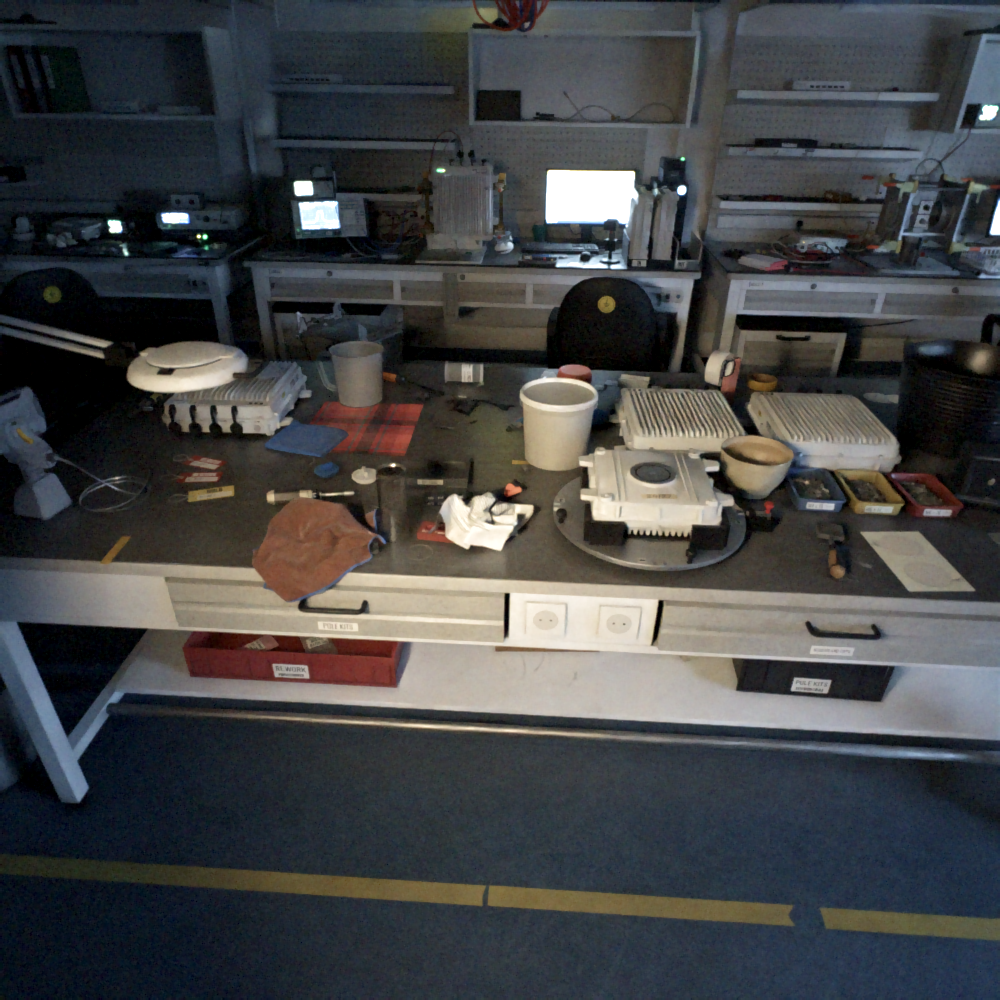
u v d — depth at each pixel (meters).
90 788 1.970
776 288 3.713
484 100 3.885
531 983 1.559
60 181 4.419
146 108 4.091
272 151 4.315
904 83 3.896
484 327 4.663
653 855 1.819
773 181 4.181
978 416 1.784
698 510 1.415
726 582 1.396
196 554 1.457
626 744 2.122
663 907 1.704
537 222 4.329
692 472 1.541
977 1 3.288
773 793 1.982
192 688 2.038
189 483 1.709
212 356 1.296
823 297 3.719
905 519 1.606
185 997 1.527
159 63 4.076
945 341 1.995
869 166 4.111
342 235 3.965
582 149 4.155
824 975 1.580
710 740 1.931
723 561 1.457
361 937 1.638
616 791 1.982
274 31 3.948
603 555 1.422
